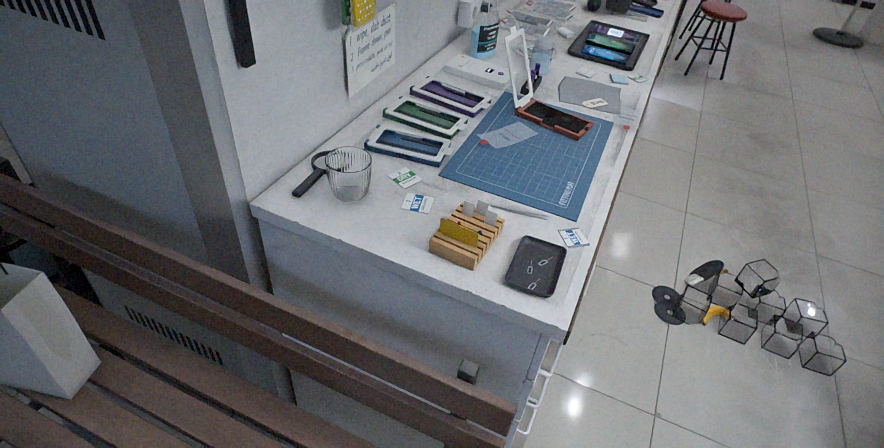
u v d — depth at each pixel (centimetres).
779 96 367.9
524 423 162.5
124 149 100.8
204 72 76.2
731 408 174.0
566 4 198.3
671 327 197.8
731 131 321.2
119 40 82.4
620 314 200.3
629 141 125.7
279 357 102.6
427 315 93.9
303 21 93.2
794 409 176.1
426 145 114.7
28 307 93.7
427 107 128.2
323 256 96.4
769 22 493.2
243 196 94.2
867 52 456.6
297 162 106.8
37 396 107.9
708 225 247.7
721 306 204.0
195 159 87.9
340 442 107.0
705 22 473.7
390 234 92.7
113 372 113.5
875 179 295.1
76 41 87.0
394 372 87.3
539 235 96.5
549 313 82.7
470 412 84.9
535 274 88.3
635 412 169.2
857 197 279.1
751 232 246.9
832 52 447.6
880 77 414.7
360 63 114.4
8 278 98.5
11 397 107.2
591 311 199.9
